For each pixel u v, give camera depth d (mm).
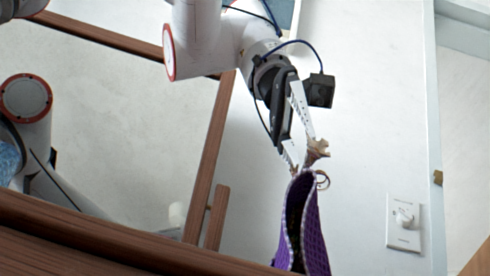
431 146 1602
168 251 663
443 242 1423
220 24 1100
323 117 1559
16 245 623
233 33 1104
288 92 1013
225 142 1416
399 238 1389
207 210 1291
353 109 1608
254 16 1134
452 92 2225
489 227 2556
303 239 759
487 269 759
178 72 1061
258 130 1469
